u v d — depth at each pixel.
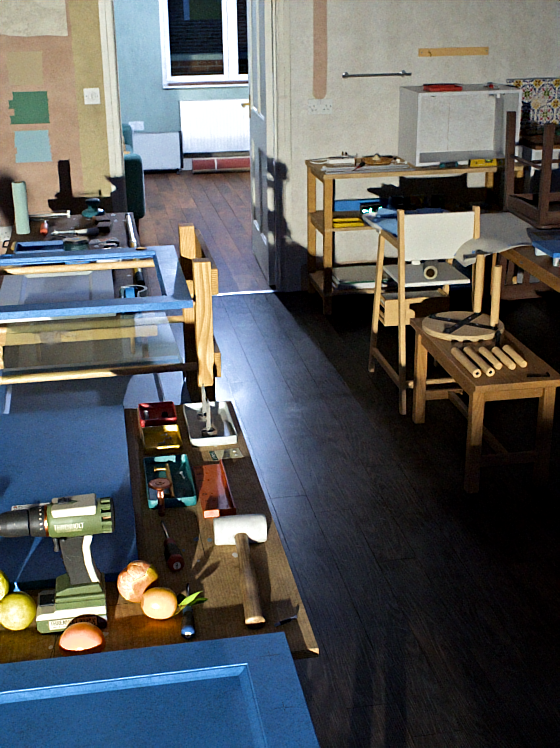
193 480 2.259
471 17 5.966
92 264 3.057
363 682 2.829
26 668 1.619
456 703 2.742
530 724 2.661
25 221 4.639
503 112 6.005
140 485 2.240
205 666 1.617
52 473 2.251
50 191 5.903
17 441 2.410
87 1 5.586
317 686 2.816
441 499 3.809
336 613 3.137
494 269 4.056
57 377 2.717
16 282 3.772
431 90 5.711
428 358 5.213
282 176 6.091
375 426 4.435
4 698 1.560
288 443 4.286
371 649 2.967
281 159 6.055
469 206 6.135
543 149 4.432
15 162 5.814
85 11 5.602
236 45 10.298
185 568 1.922
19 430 2.469
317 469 4.056
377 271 4.764
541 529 3.594
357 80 5.981
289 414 4.570
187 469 2.301
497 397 3.739
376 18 5.877
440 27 5.956
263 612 1.786
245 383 4.926
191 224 3.074
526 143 5.897
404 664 2.900
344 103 6.014
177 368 2.765
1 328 3.079
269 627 1.744
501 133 6.057
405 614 3.127
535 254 4.147
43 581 1.854
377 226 4.641
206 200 9.000
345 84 5.977
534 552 3.452
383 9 5.866
